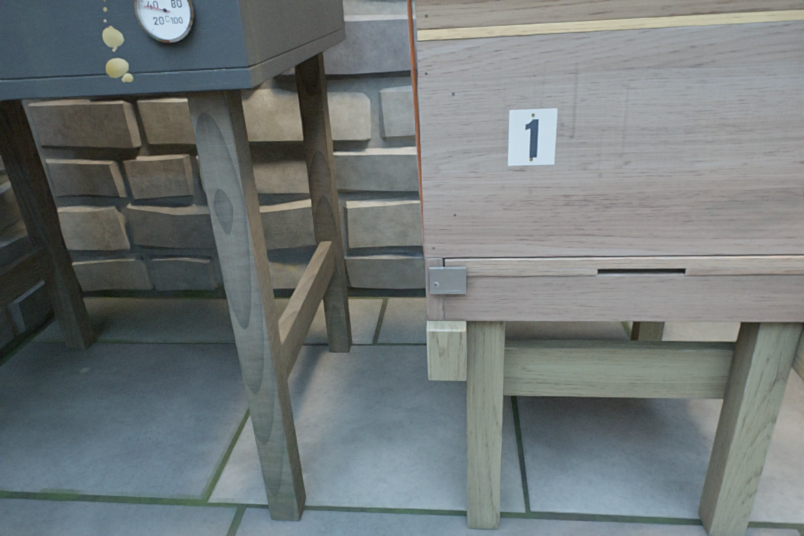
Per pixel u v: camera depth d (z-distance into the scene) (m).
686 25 0.529
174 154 1.406
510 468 0.946
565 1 0.531
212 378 1.216
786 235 0.602
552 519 0.858
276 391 0.774
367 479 0.943
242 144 0.656
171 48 0.570
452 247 0.646
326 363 1.240
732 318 0.648
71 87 0.597
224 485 0.949
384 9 1.221
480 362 0.722
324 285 1.087
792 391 1.072
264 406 0.787
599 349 0.749
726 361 0.737
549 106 0.571
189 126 1.362
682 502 0.865
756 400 0.704
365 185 1.379
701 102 0.555
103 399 1.173
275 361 0.766
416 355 1.247
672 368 0.749
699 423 1.012
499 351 0.712
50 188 1.479
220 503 0.923
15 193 1.185
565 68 0.555
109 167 1.416
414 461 0.972
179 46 0.568
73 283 1.299
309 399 1.135
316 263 1.068
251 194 0.683
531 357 0.764
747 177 0.581
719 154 0.574
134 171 1.419
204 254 1.515
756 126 0.559
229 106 0.620
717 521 0.792
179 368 1.255
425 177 0.615
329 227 1.146
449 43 0.556
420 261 1.444
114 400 1.168
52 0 0.562
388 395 1.131
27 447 1.060
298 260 1.487
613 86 0.557
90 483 0.972
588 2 0.529
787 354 0.674
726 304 0.641
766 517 0.834
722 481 0.764
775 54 0.531
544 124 0.578
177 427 1.085
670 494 0.880
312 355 1.270
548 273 0.646
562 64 0.554
